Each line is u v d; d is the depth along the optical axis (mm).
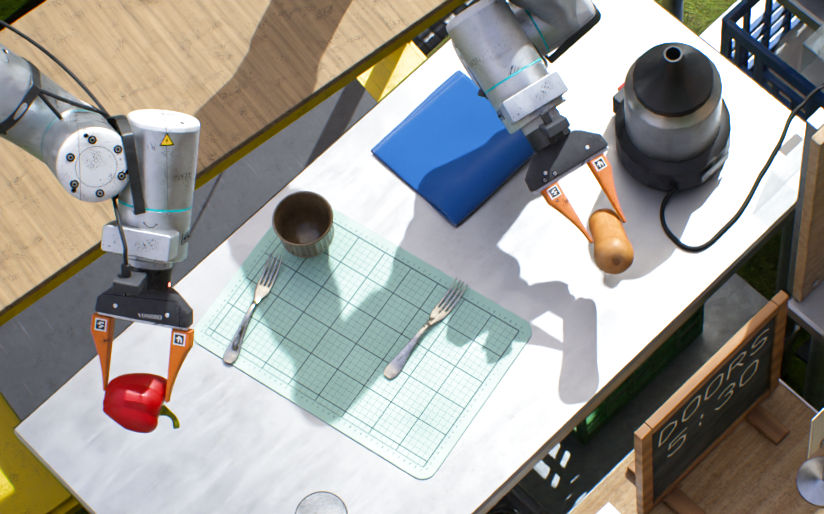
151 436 3555
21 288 3648
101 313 3167
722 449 3630
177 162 3066
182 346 3143
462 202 3648
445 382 3544
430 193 3671
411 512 3466
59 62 3240
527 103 3407
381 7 3797
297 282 3637
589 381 3525
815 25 3760
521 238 3634
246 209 4428
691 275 3582
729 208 3622
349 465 3506
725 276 3588
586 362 3539
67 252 3666
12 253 3675
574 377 3530
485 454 3493
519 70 3424
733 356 3353
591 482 4176
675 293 3572
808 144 3183
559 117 3398
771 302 3336
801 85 4138
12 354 4348
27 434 3576
